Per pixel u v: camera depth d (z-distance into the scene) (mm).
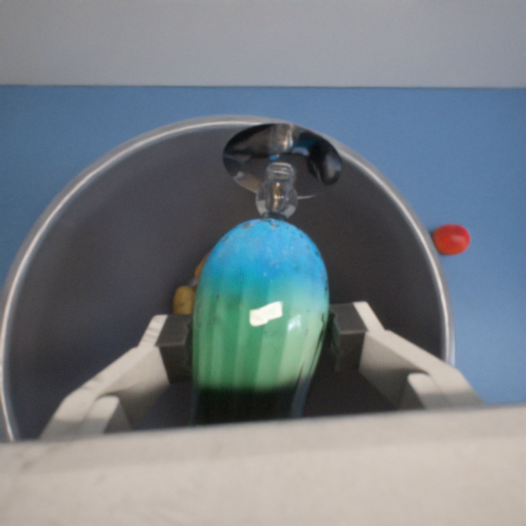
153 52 435
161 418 263
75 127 475
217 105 504
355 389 253
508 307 480
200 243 382
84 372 216
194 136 201
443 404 59
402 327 221
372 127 522
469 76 526
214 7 374
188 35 411
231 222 359
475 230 501
